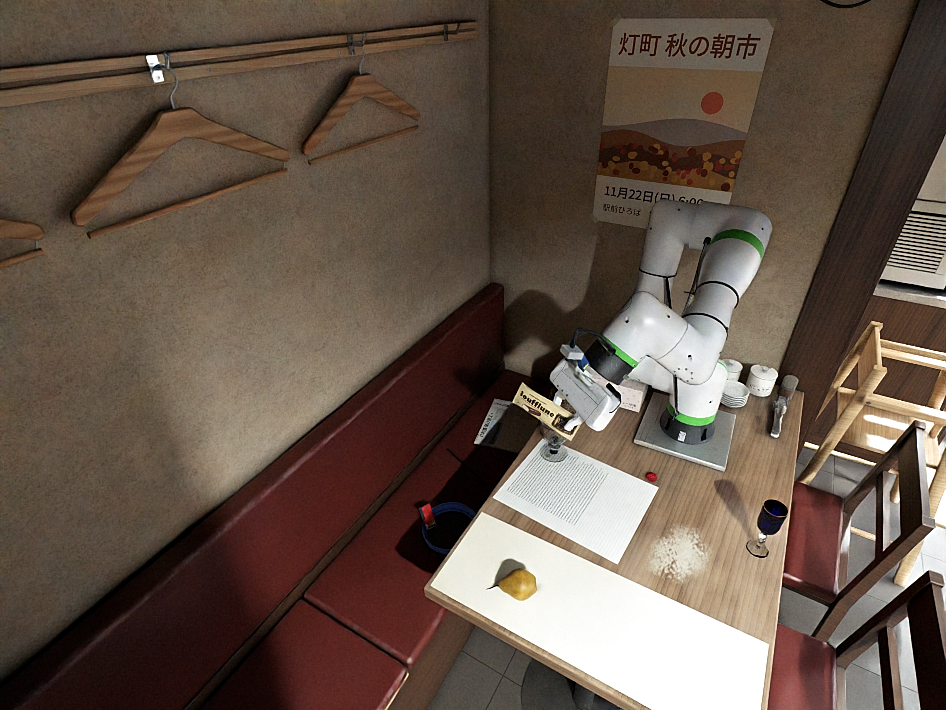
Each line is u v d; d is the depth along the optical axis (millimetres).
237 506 1238
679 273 1778
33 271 814
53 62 766
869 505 2241
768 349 1753
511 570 1227
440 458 1929
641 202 1724
